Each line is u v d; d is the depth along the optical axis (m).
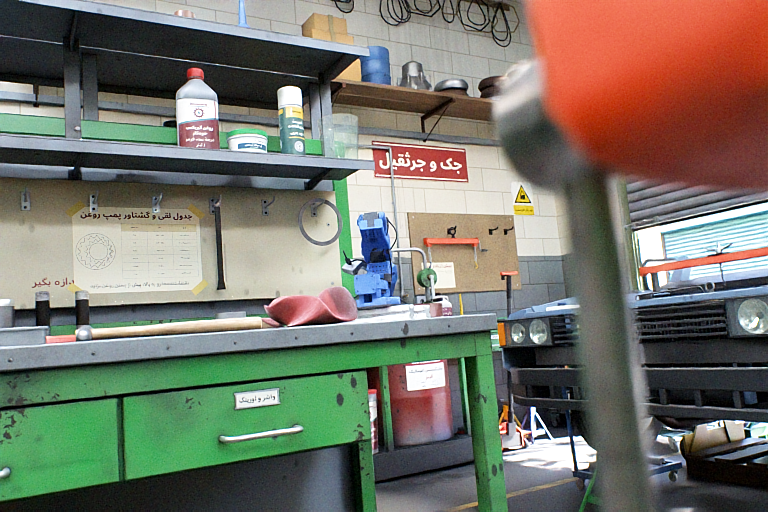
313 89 2.081
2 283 1.496
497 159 5.721
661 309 2.411
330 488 1.848
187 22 1.619
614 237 0.170
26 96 3.904
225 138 1.839
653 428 3.416
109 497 1.572
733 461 3.291
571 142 0.162
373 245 1.480
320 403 1.201
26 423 0.969
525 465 4.104
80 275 1.577
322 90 2.006
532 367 3.283
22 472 0.958
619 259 0.170
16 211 1.530
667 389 2.378
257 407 1.142
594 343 0.168
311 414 1.189
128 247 1.640
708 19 0.102
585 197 0.171
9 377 0.964
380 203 5.069
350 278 1.969
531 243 5.776
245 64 1.909
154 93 2.033
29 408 0.974
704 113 0.108
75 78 1.659
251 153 1.609
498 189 5.678
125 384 1.040
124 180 1.693
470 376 1.400
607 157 0.128
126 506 1.587
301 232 1.833
